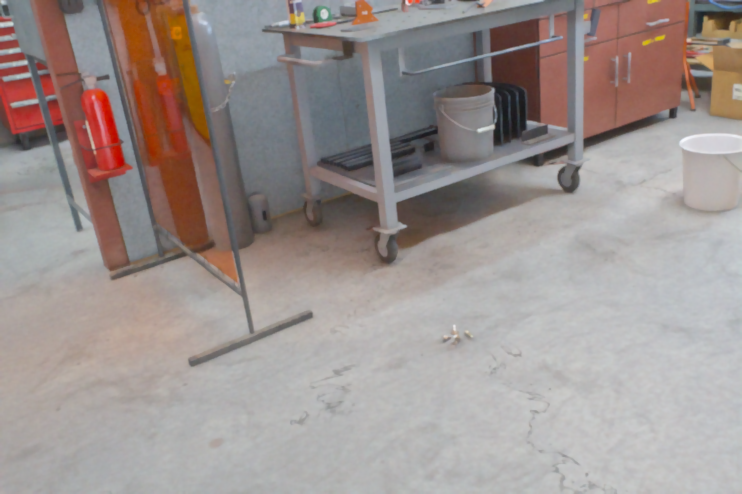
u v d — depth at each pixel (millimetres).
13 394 2357
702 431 1841
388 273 2872
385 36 2527
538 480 1746
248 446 1984
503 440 1892
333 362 2323
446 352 2304
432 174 2965
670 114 4390
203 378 2321
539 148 3200
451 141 3064
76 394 2316
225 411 2144
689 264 2666
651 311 2395
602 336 2291
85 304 2916
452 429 1955
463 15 2731
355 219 3444
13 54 5184
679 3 4088
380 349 2364
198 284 2972
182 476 1900
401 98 3799
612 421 1913
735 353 2130
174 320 2706
